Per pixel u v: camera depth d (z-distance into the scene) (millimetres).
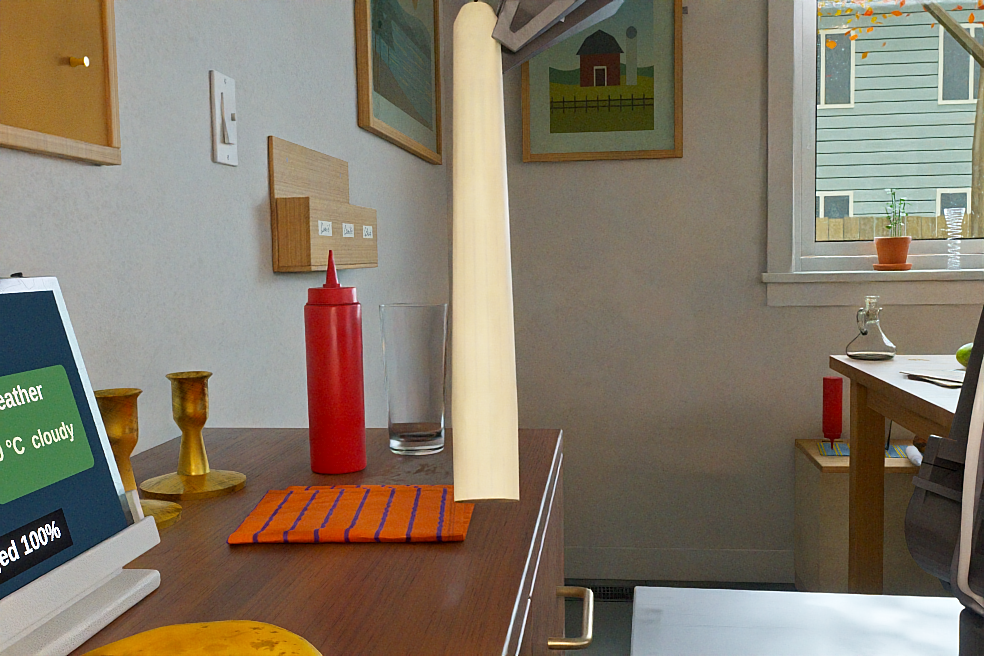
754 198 2911
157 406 1069
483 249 321
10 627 473
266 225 1417
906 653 589
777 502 2974
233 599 572
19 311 566
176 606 562
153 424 1059
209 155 1215
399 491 807
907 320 2887
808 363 2930
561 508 1069
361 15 1925
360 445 906
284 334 1491
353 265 1669
